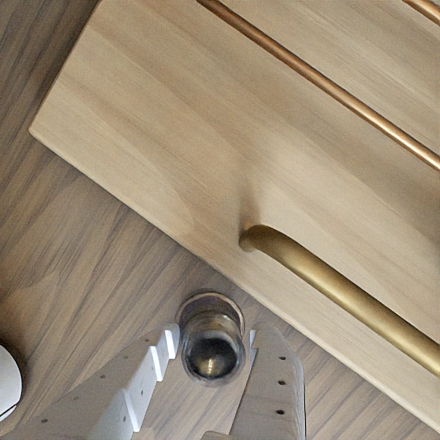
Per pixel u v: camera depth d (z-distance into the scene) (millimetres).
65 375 206
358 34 143
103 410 88
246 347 188
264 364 93
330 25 144
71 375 205
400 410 182
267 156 155
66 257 195
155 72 156
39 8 178
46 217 193
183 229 164
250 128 154
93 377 100
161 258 188
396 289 155
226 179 159
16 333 206
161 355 115
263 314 184
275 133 153
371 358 161
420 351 120
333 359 183
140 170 163
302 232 157
